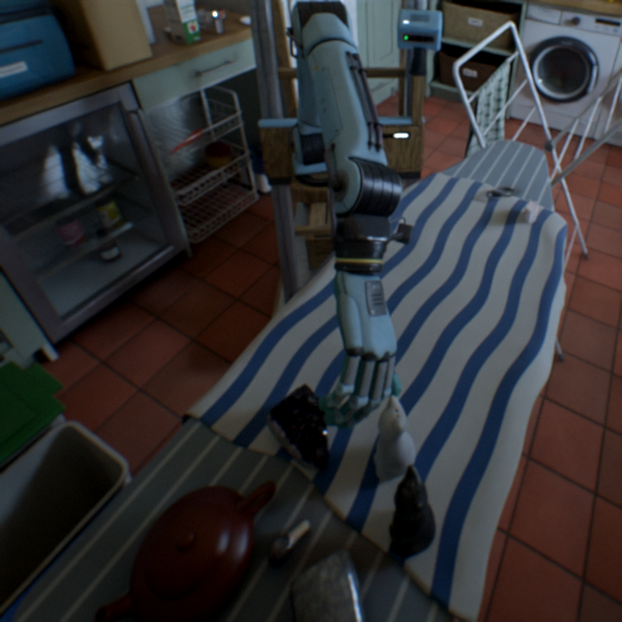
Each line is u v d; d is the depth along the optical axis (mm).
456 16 2995
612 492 1247
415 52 1165
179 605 388
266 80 1221
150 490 487
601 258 2027
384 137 1285
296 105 1624
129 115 1464
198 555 406
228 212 2146
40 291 1363
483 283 762
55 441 915
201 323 1625
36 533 925
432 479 511
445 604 422
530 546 1137
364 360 471
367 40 2791
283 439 514
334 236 513
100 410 1352
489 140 1652
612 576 1095
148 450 1269
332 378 605
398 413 471
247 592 424
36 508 912
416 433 552
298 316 682
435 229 870
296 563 443
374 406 477
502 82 1553
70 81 1290
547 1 2621
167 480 496
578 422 1404
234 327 1619
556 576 1089
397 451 485
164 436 1302
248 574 434
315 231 1476
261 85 1216
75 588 419
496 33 1508
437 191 975
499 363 636
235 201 2219
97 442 894
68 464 953
